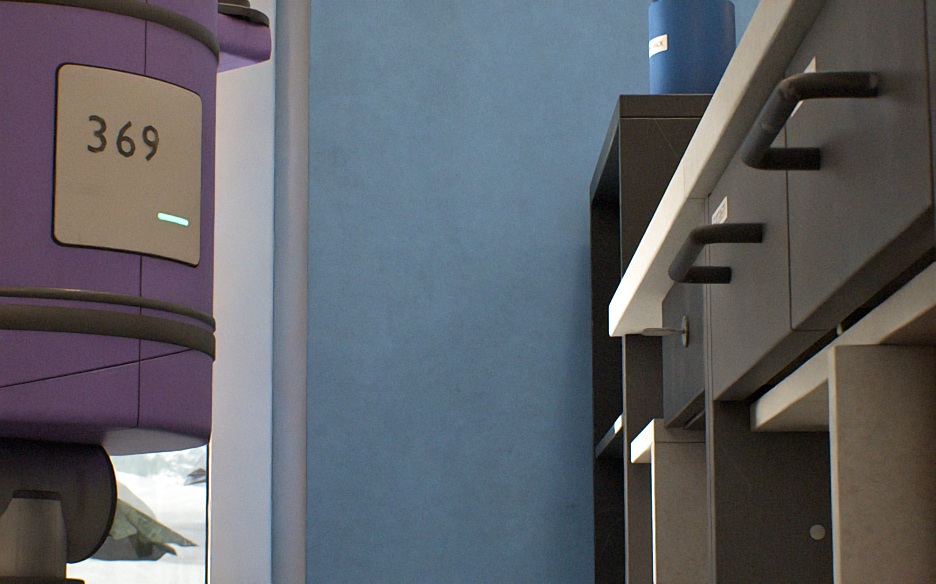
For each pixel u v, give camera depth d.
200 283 1.524
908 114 0.780
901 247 0.826
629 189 2.024
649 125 2.033
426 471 2.426
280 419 2.603
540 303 2.456
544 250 2.465
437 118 2.487
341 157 2.479
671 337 1.694
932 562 0.939
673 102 2.037
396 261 2.461
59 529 1.518
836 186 0.923
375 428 2.432
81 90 1.450
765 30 1.038
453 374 2.443
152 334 1.464
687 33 2.083
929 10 0.745
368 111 2.487
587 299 2.457
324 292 2.455
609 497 2.382
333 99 2.489
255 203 2.618
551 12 2.507
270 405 2.582
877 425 0.947
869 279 0.899
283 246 2.635
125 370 1.445
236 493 2.565
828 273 0.942
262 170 2.624
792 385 1.182
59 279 1.427
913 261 0.857
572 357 2.447
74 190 1.438
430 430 2.433
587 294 2.458
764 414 1.285
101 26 1.466
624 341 1.986
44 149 1.435
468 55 2.498
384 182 2.475
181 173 1.503
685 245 1.168
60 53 1.449
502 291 2.457
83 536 1.545
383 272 2.459
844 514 0.941
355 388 2.439
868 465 0.945
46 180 1.433
